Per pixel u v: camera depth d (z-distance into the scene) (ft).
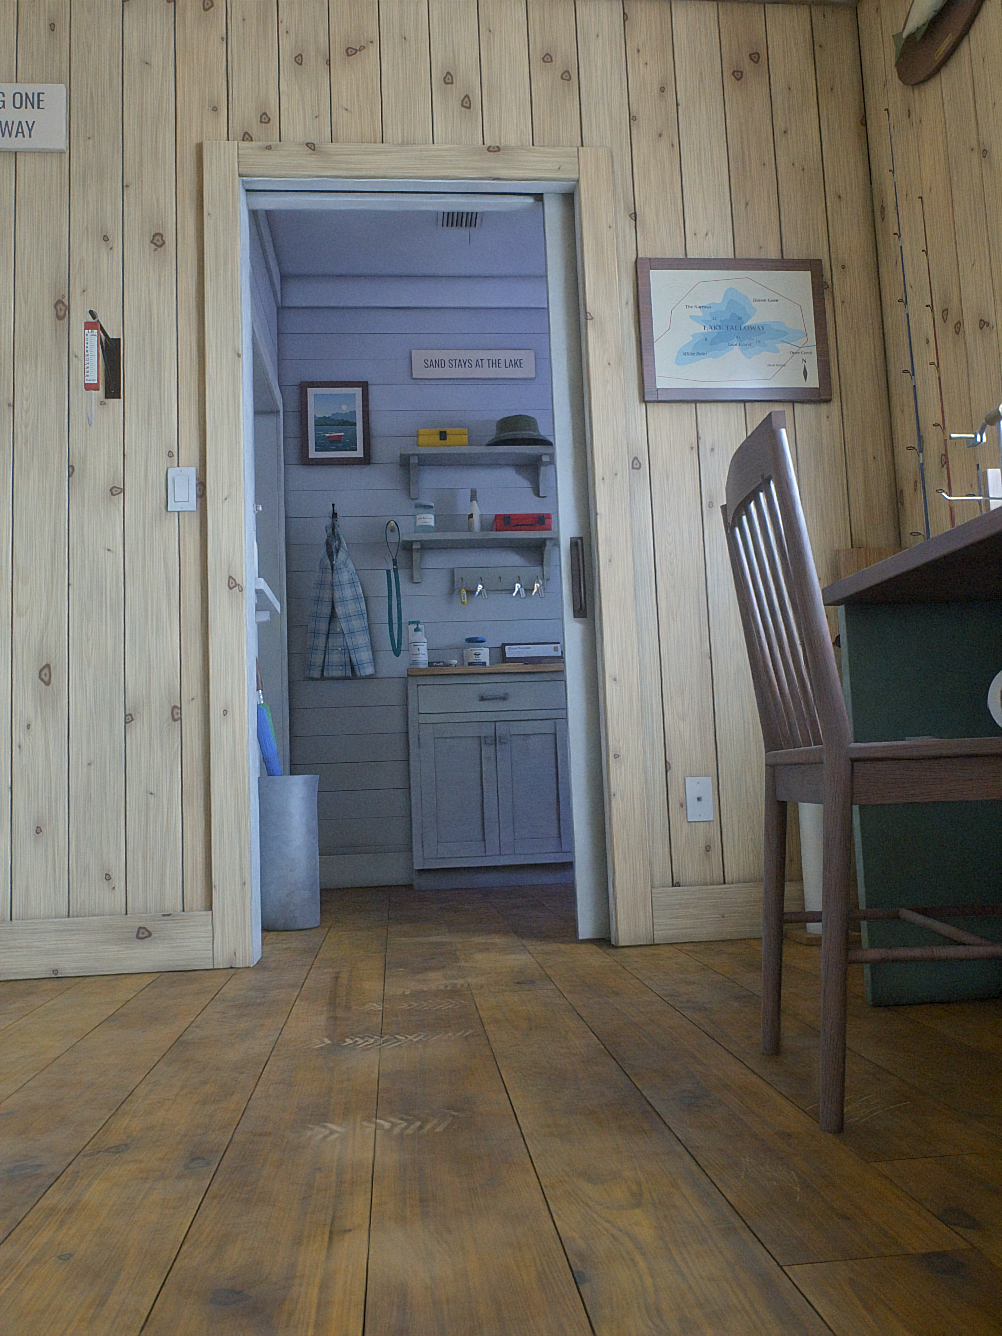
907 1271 3.038
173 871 8.881
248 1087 5.226
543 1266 3.170
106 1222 3.626
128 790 8.913
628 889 9.157
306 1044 6.063
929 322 9.128
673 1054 5.521
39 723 8.900
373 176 9.621
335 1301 3.004
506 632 16.106
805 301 9.867
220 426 9.231
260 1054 5.873
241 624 9.076
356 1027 6.443
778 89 10.132
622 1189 3.739
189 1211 3.696
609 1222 3.465
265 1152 4.273
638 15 10.073
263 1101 4.979
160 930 8.760
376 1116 4.751
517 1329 2.809
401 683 15.880
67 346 9.246
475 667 14.780
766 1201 3.580
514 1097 4.885
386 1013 6.807
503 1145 4.245
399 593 15.820
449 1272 3.156
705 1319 2.820
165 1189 3.911
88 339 8.576
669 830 9.336
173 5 9.652
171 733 8.993
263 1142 4.396
